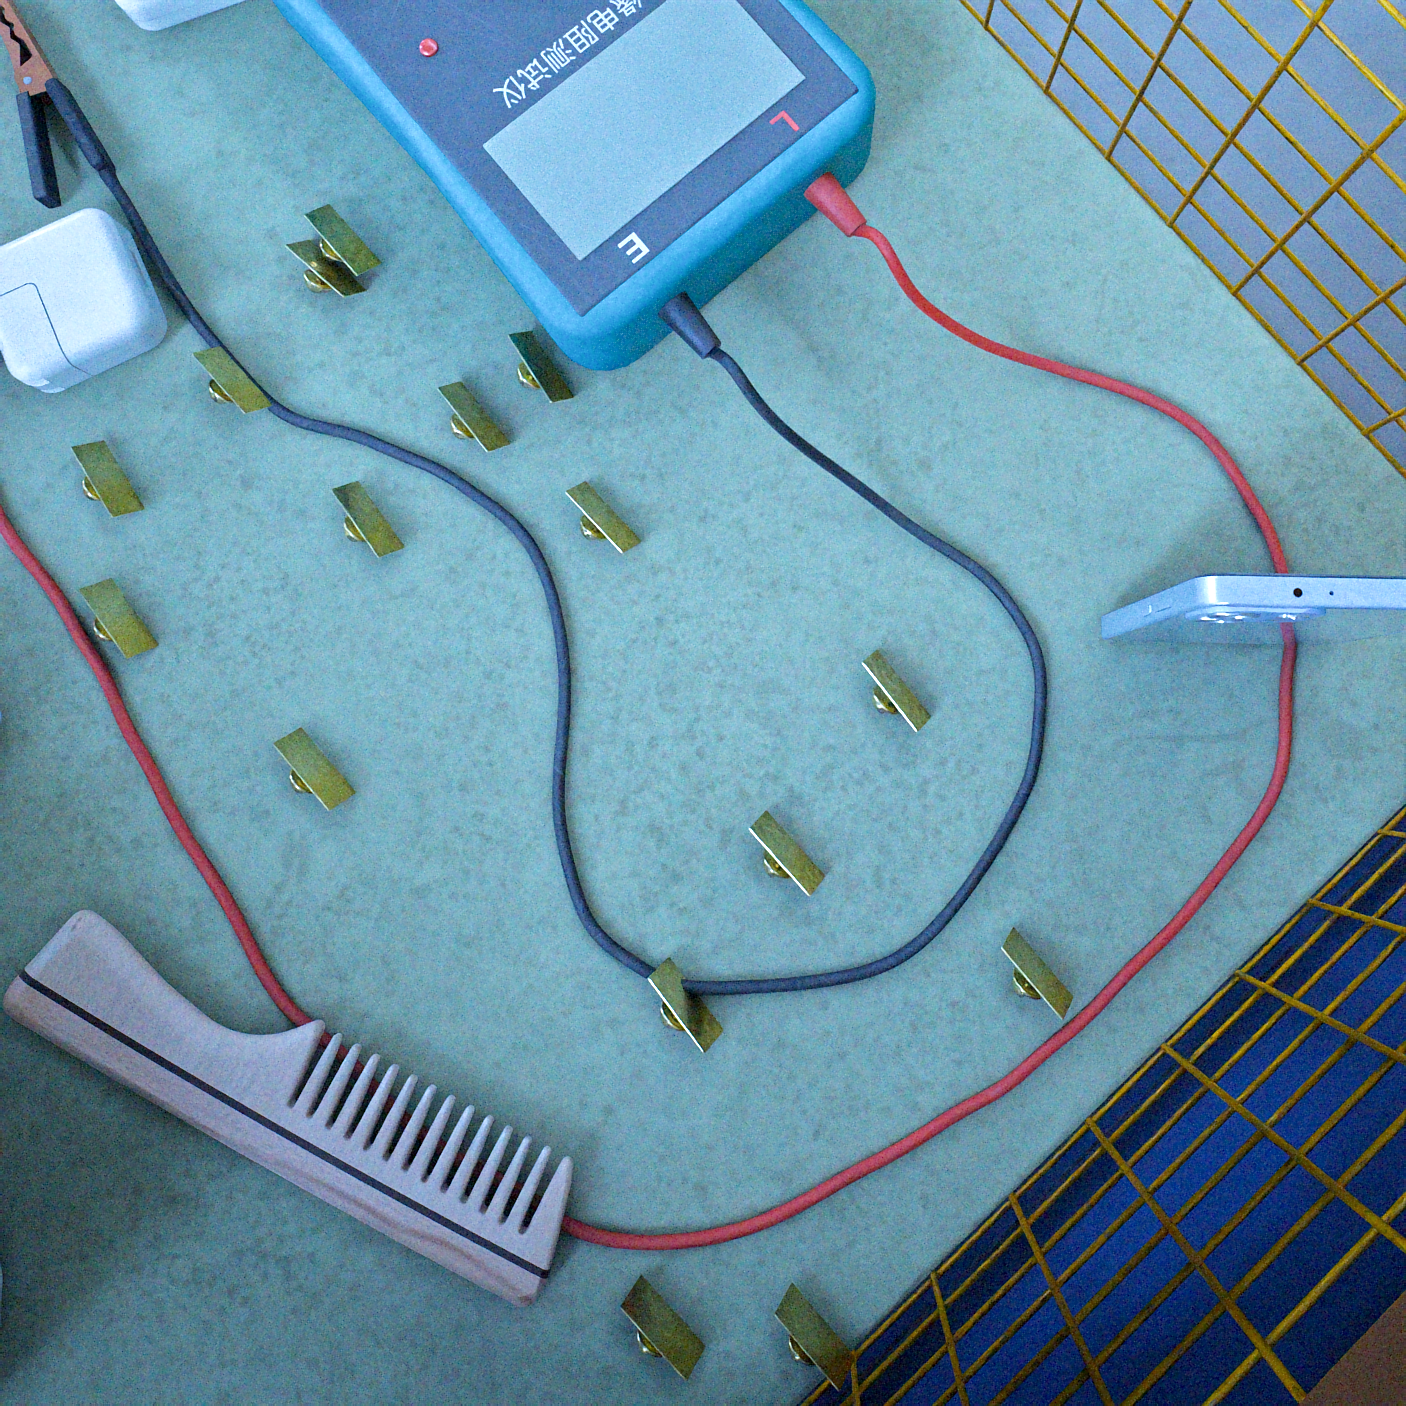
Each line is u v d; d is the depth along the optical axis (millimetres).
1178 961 574
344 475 609
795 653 596
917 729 579
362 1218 539
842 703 593
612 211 569
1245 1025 1164
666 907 575
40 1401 536
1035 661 594
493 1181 550
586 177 572
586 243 566
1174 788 587
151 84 644
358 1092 547
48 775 582
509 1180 542
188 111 642
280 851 577
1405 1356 353
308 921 572
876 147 643
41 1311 542
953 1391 738
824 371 621
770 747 589
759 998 569
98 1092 558
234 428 613
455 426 604
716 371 621
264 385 617
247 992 566
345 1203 539
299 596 598
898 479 612
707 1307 545
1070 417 619
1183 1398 795
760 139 577
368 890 575
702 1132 558
